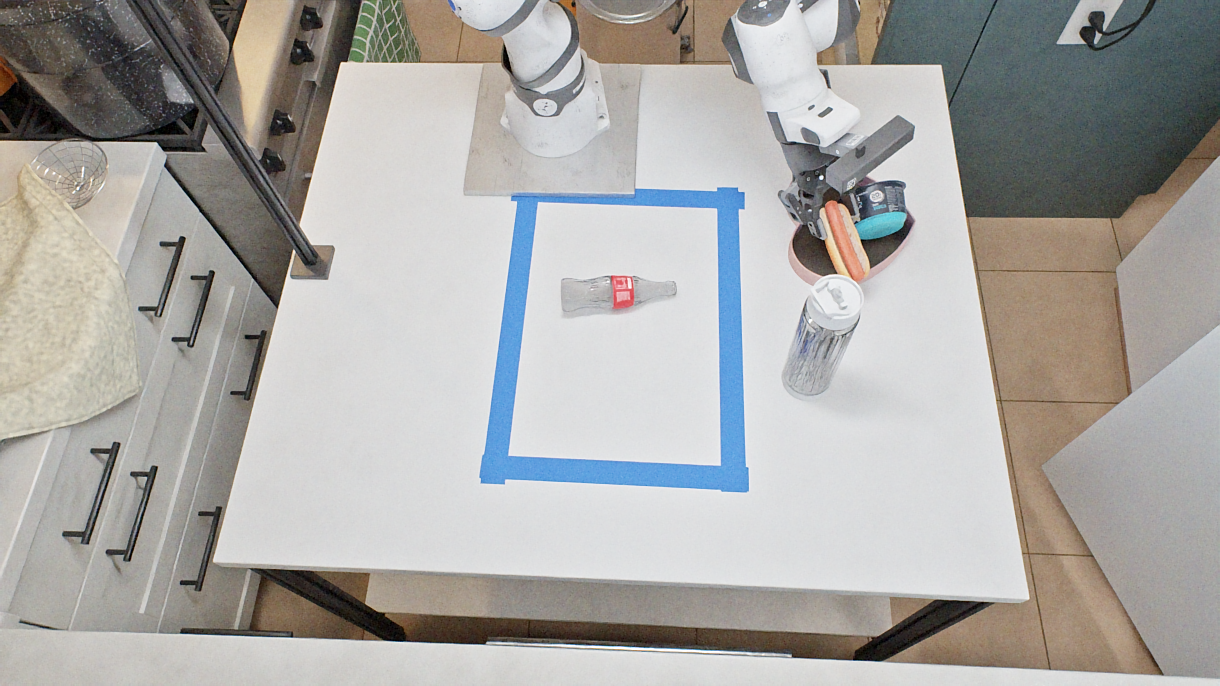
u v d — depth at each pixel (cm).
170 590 156.6
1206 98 196.1
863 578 112.9
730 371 127.2
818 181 121.3
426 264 138.4
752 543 115.7
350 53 189.3
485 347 131.0
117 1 128.3
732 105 150.3
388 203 144.3
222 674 106.8
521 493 120.3
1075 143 211.1
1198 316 180.4
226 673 106.8
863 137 110.6
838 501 117.7
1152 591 171.5
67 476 128.8
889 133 109.3
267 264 181.7
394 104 154.2
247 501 121.7
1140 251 207.7
